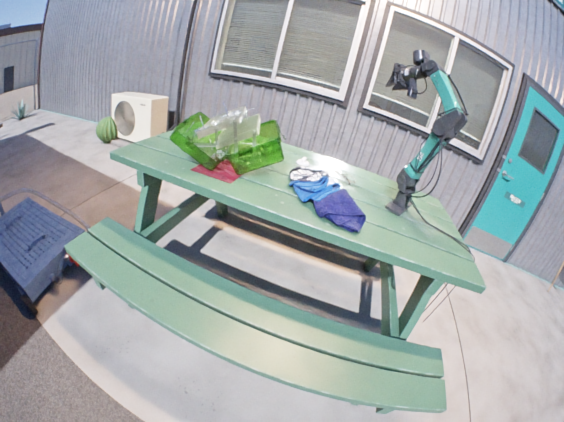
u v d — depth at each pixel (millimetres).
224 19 2011
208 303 694
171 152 892
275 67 2141
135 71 2627
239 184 780
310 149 2476
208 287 746
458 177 2103
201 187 722
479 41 1370
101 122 2376
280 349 614
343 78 2044
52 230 976
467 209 2184
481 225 2162
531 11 863
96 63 2719
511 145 1677
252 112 2491
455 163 2053
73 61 2828
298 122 2402
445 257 675
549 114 1303
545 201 1726
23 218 935
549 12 697
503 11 1077
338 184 761
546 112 1316
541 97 1281
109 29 2384
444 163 2092
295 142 2512
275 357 589
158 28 2245
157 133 2506
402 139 2151
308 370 570
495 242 2169
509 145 1687
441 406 465
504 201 1944
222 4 1933
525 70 1282
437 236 789
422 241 734
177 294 688
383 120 2122
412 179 841
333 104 2205
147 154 833
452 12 1362
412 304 766
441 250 708
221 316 666
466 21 1335
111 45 2512
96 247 730
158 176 759
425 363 614
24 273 682
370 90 1984
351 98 2112
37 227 941
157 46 2380
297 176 901
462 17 1344
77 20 2366
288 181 884
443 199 2263
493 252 2226
